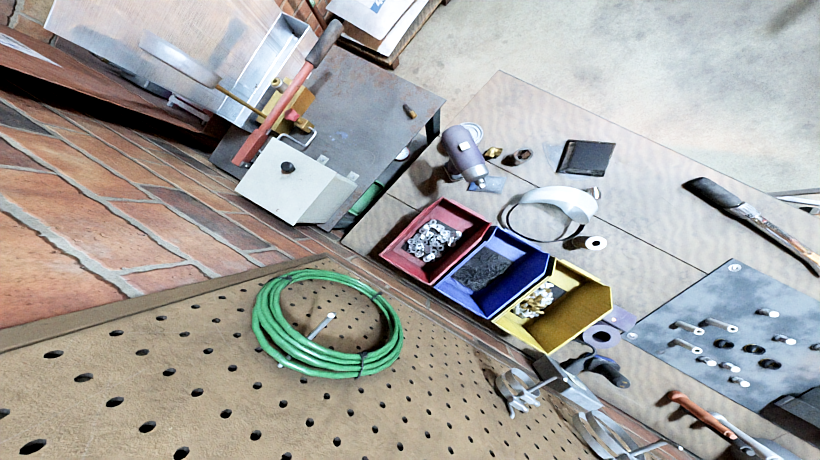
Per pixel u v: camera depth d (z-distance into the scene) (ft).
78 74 1.889
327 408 0.587
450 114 4.604
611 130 1.698
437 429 0.702
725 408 1.771
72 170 1.087
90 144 1.432
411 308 1.458
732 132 3.836
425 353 1.061
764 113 3.735
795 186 3.769
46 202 0.829
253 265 1.132
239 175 2.315
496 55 4.337
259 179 1.714
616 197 1.741
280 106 1.637
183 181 1.648
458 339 1.394
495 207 1.907
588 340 1.707
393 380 0.798
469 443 0.716
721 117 3.840
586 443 1.059
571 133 1.747
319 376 0.626
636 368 1.853
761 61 3.669
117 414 0.391
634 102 4.033
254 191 1.734
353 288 1.299
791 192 3.084
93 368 0.429
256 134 1.685
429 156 1.957
